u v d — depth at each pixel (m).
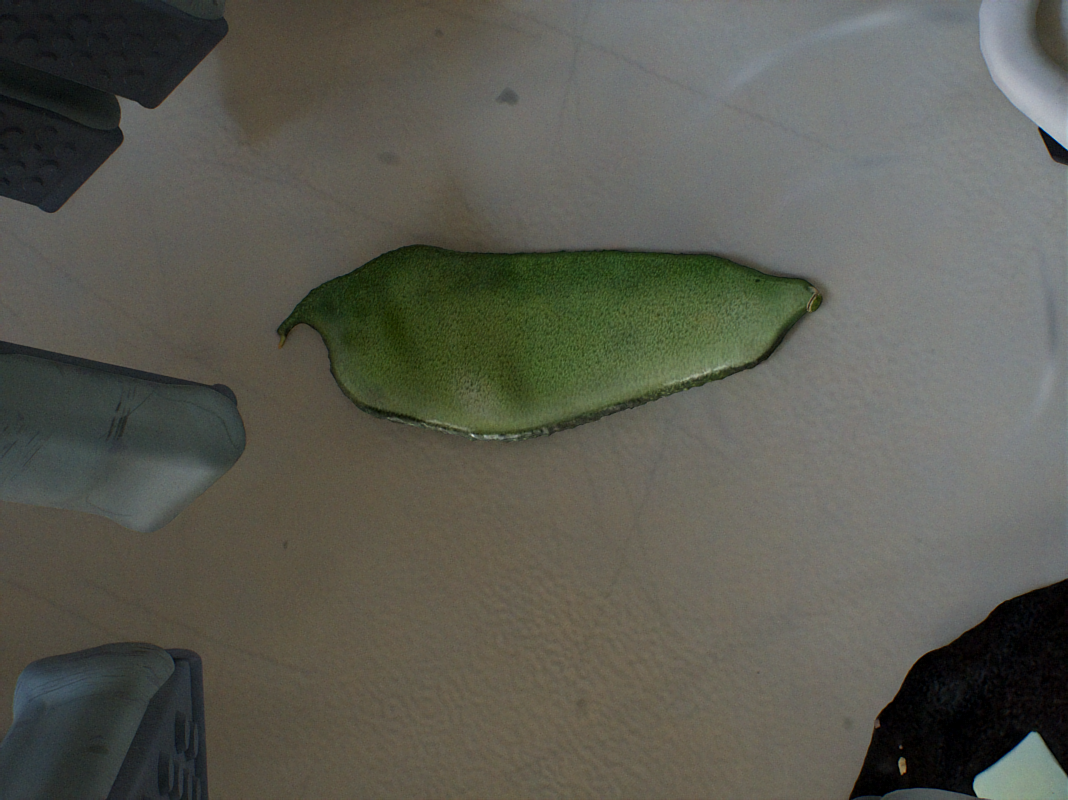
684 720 0.403
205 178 0.446
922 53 0.406
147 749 0.193
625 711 0.406
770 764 0.398
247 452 0.435
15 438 0.343
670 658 0.405
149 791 0.191
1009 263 0.397
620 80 0.423
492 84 0.430
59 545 0.444
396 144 0.435
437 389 0.419
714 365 0.405
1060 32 0.400
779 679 0.399
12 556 0.447
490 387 0.415
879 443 0.399
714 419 0.409
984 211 0.399
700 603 0.405
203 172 0.446
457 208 0.429
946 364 0.398
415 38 0.436
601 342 0.411
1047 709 0.379
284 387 0.435
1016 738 0.380
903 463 0.398
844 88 0.410
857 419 0.401
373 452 0.427
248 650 0.430
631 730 0.406
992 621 0.386
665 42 0.421
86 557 0.442
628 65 0.423
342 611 0.425
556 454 0.417
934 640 0.392
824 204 0.408
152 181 0.449
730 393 0.409
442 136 0.432
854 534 0.399
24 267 0.455
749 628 0.402
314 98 0.441
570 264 0.416
